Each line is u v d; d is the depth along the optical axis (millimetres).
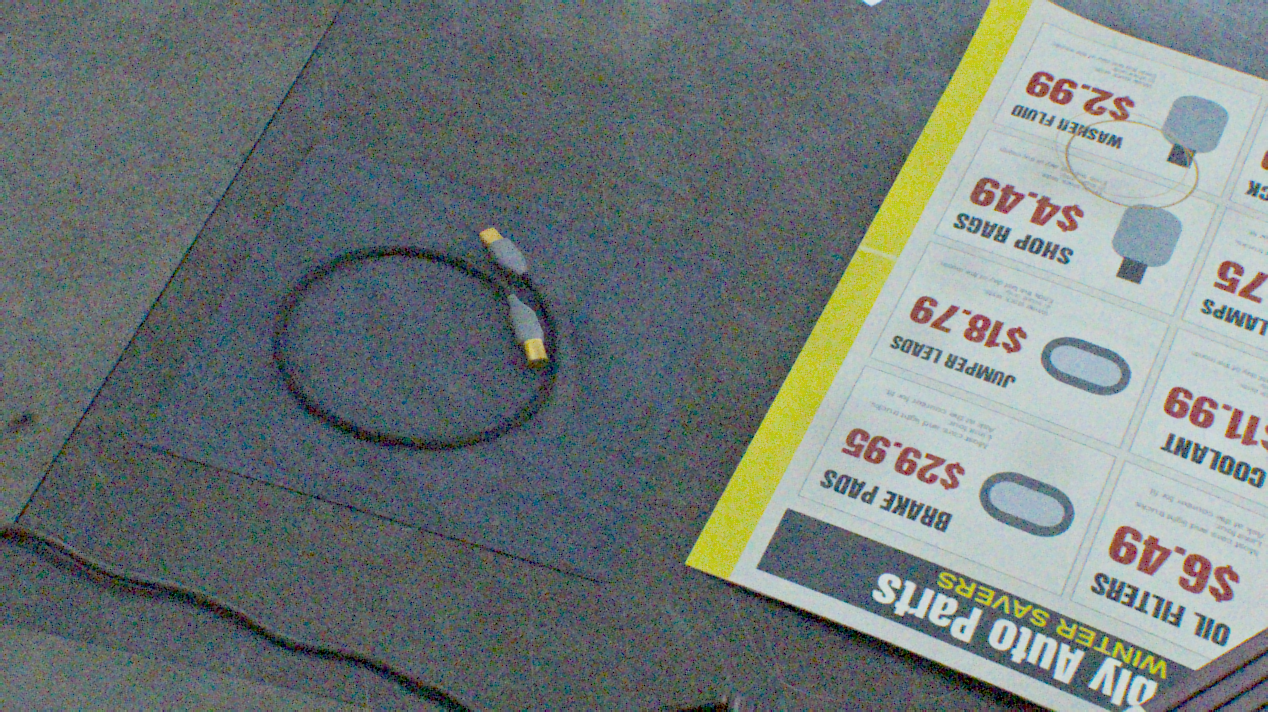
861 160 1439
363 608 1173
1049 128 1469
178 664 1136
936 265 1377
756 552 1218
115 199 2781
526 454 1250
